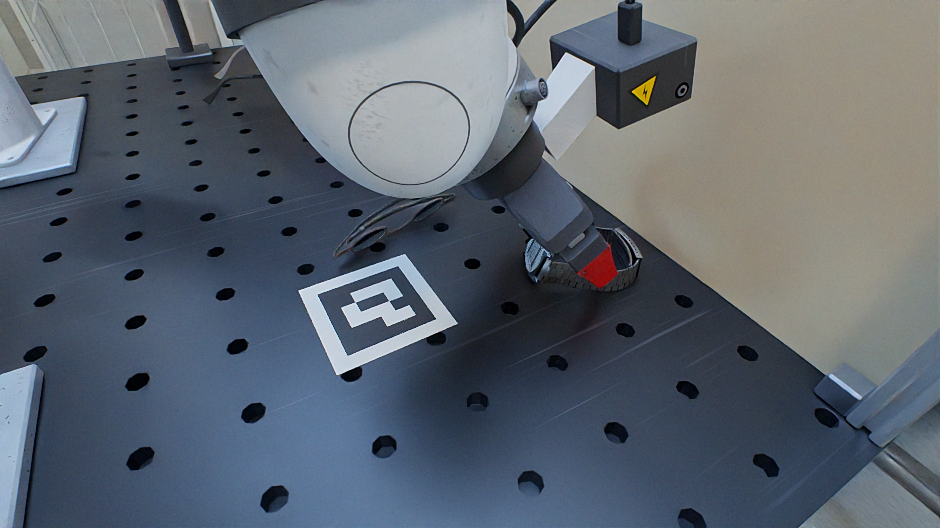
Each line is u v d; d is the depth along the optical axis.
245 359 0.270
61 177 0.417
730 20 0.254
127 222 0.368
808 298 0.264
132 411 0.242
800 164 0.246
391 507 0.210
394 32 0.116
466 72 0.130
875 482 0.721
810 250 0.255
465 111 0.138
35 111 0.491
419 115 0.134
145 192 0.401
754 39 0.246
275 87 0.130
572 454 0.231
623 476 0.223
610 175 0.376
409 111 0.132
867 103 0.211
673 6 0.281
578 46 0.238
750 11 0.243
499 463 0.226
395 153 0.142
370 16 0.112
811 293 0.262
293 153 0.458
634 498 0.215
